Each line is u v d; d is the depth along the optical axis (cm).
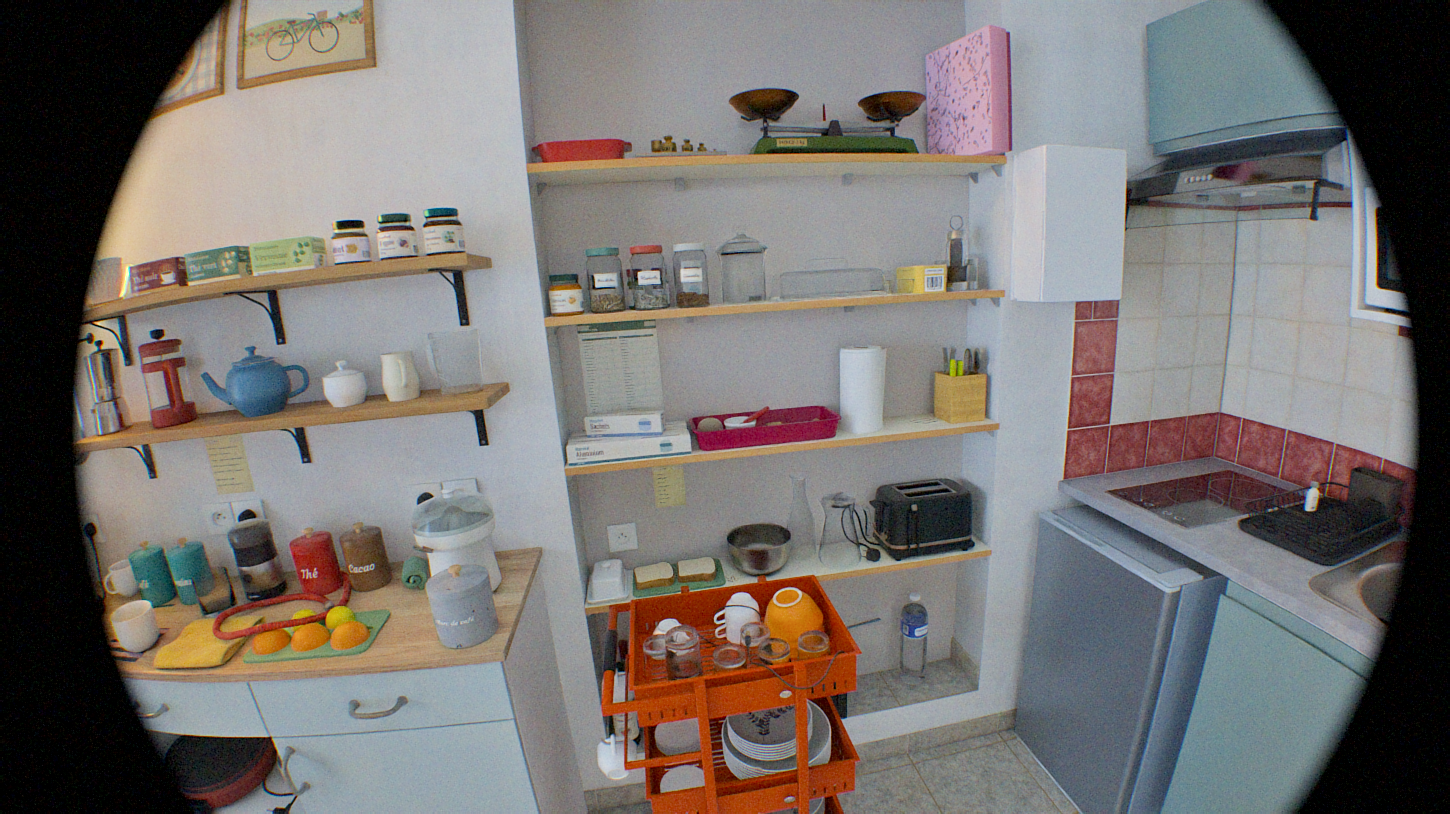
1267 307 155.9
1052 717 165.5
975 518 179.8
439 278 129.2
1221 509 141.0
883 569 166.4
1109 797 140.7
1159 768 136.8
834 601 188.3
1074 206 137.3
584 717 162.1
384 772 106.8
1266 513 133.2
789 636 131.4
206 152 112.4
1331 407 138.7
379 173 121.5
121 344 115.5
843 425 162.8
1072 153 134.1
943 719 185.8
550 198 145.7
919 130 157.9
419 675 103.3
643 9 138.6
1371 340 124.0
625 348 157.8
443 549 115.6
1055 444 168.4
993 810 160.1
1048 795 162.6
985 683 185.4
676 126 147.0
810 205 157.6
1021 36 138.8
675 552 174.5
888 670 198.2
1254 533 125.3
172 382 106.7
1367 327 124.8
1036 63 141.1
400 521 140.3
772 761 130.0
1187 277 163.0
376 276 117.8
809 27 146.5
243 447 129.0
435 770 108.5
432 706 105.2
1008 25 137.6
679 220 152.6
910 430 159.9
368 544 125.7
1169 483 161.4
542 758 125.2
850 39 148.9
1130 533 149.0
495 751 109.7
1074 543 152.5
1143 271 159.7
